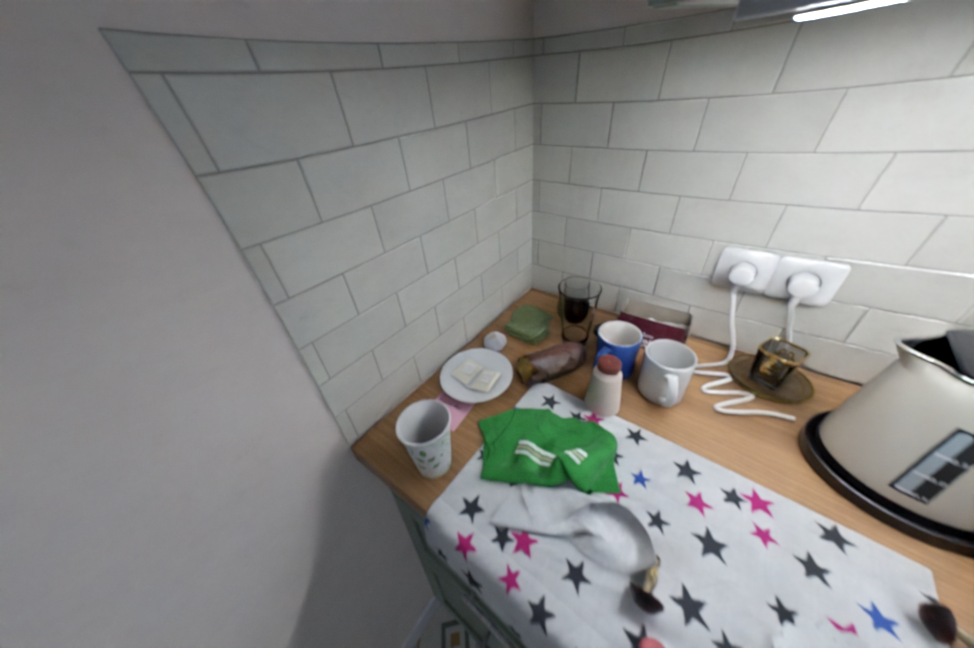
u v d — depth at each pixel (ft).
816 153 1.777
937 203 1.671
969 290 1.760
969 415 1.340
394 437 2.026
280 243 1.371
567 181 2.538
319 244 1.492
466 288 2.439
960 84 1.506
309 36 1.282
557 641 1.332
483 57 1.924
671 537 1.556
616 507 1.608
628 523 1.579
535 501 1.661
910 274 1.823
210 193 1.171
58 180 0.969
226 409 1.436
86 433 1.160
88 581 1.309
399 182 1.718
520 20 2.101
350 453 2.060
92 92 0.971
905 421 1.472
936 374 1.390
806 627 1.290
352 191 1.539
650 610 1.311
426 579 3.430
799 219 1.925
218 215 1.218
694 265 2.328
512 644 1.942
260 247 1.324
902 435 1.486
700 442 1.902
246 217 1.263
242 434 1.520
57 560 1.228
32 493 1.128
